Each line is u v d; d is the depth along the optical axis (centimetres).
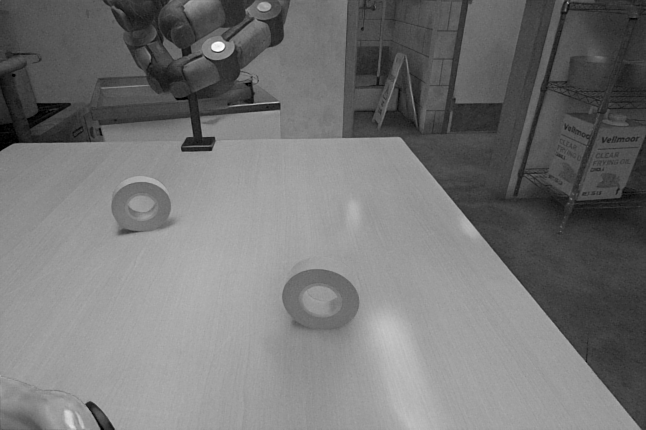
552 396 33.6
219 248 52.1
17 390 13.0
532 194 246.2
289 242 53.5
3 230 55.3
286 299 38.5
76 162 76.9
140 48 19.9
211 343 38.1
